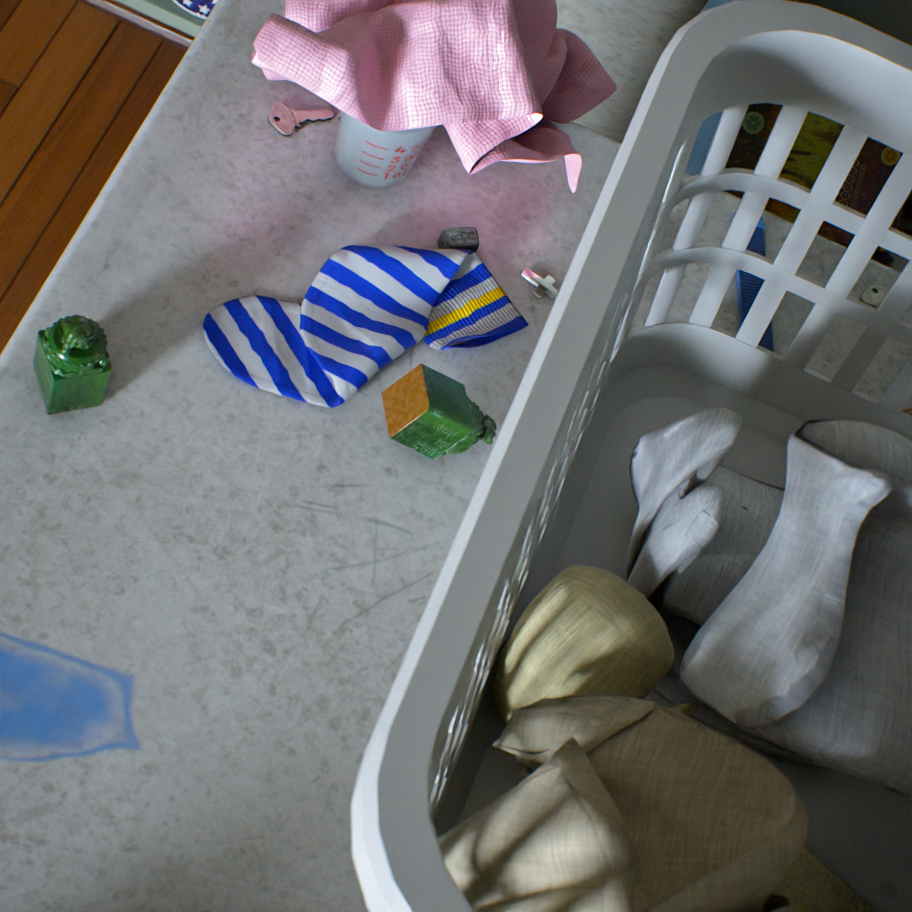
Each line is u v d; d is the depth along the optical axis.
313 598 1.139
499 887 0.915
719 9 1.071
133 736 1.074
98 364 1.135
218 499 1.156
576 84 1.327
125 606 1.109
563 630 1.063
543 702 1.026
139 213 1.240
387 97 1.227
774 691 0.952
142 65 2.578
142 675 1.092
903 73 1.084
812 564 0.974
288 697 1.106
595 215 0.987
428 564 1.168
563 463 1.059
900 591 1.007
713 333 1.240
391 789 0.809
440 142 1.326
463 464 1.207
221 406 1.187
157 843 1.048
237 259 1.241
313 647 1.124
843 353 1.319
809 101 1.110
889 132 1.110
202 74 1.306
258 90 1.310
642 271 1.163
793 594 0.978
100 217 1.232
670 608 1.131
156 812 1.056
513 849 0.900
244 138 1.288
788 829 0.914
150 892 1.035
